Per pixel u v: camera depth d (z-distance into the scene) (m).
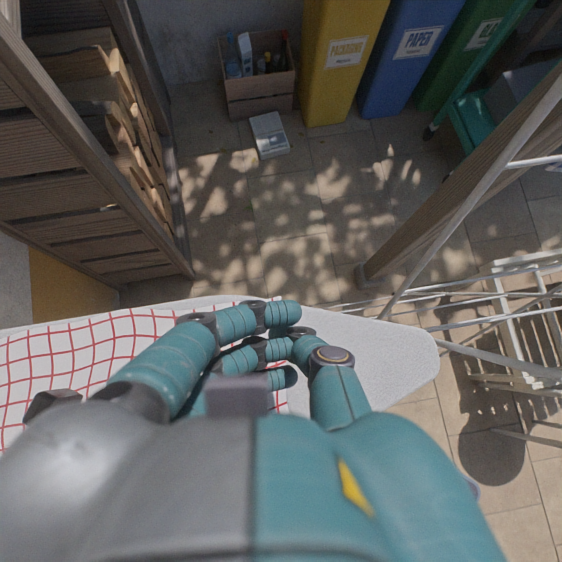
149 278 1.150
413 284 1.275
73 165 0.531
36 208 0.629
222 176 1.331
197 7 1.121
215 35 1.224
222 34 1.224
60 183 0.569
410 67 1.147
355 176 1.342
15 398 0.339
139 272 1.073
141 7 1.092
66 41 0.835
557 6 1.008
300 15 1.205
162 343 0.105
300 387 0.347
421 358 0.354
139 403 0.071
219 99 1.386
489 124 1.141
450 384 1.217
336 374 0.134
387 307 0.510
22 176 0.779
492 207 1.332
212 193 1.319
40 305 0.779
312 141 1.363
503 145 0.498
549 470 1.176
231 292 1.257
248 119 1.371
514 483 1.167
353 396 0.116
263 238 1.292
